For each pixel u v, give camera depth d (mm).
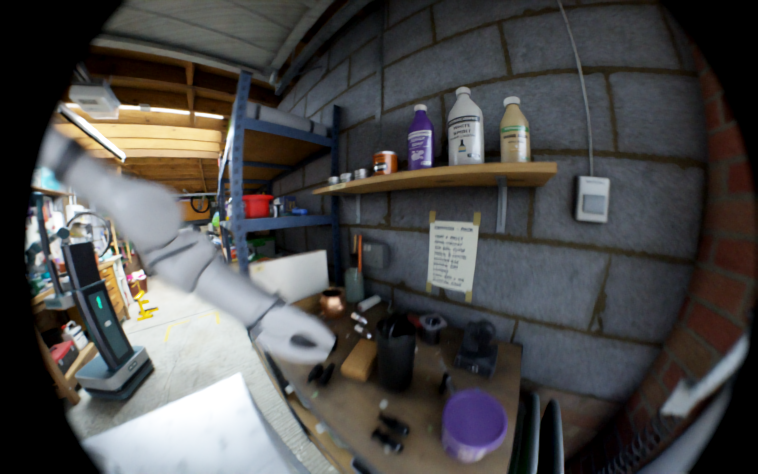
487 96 361
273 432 317
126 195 68
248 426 184
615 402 232
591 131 238
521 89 306
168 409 143
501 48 294
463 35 335
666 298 170
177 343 1093
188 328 1355
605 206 242
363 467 361
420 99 475
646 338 199
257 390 937
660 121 127
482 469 150
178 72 505
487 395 219
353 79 624
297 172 1026
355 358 372
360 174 535
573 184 293
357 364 354
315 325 232
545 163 222
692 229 122
